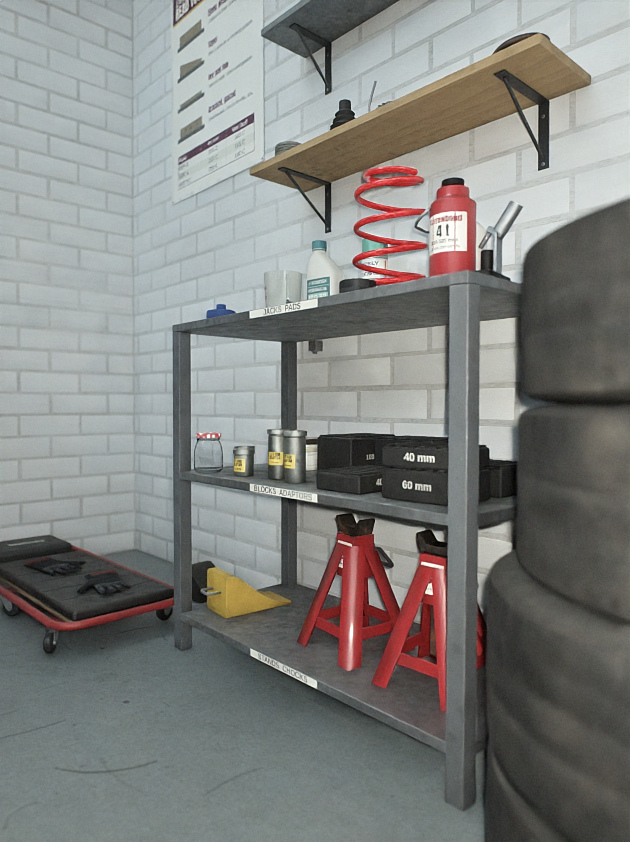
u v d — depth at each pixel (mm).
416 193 1547
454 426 964
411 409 1572
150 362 2596
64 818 948
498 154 1377
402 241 1343
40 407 2443
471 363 952
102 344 2609
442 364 1499
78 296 2536
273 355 1984
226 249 2167
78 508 2555
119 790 1019
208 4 2214
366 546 1357
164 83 2472
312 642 1405
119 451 2671
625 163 1176
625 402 607
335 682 1202
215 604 1607
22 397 2396
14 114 2351
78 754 1124
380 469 1265
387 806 980
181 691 1376
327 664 1285
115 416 2655
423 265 1535
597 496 568
